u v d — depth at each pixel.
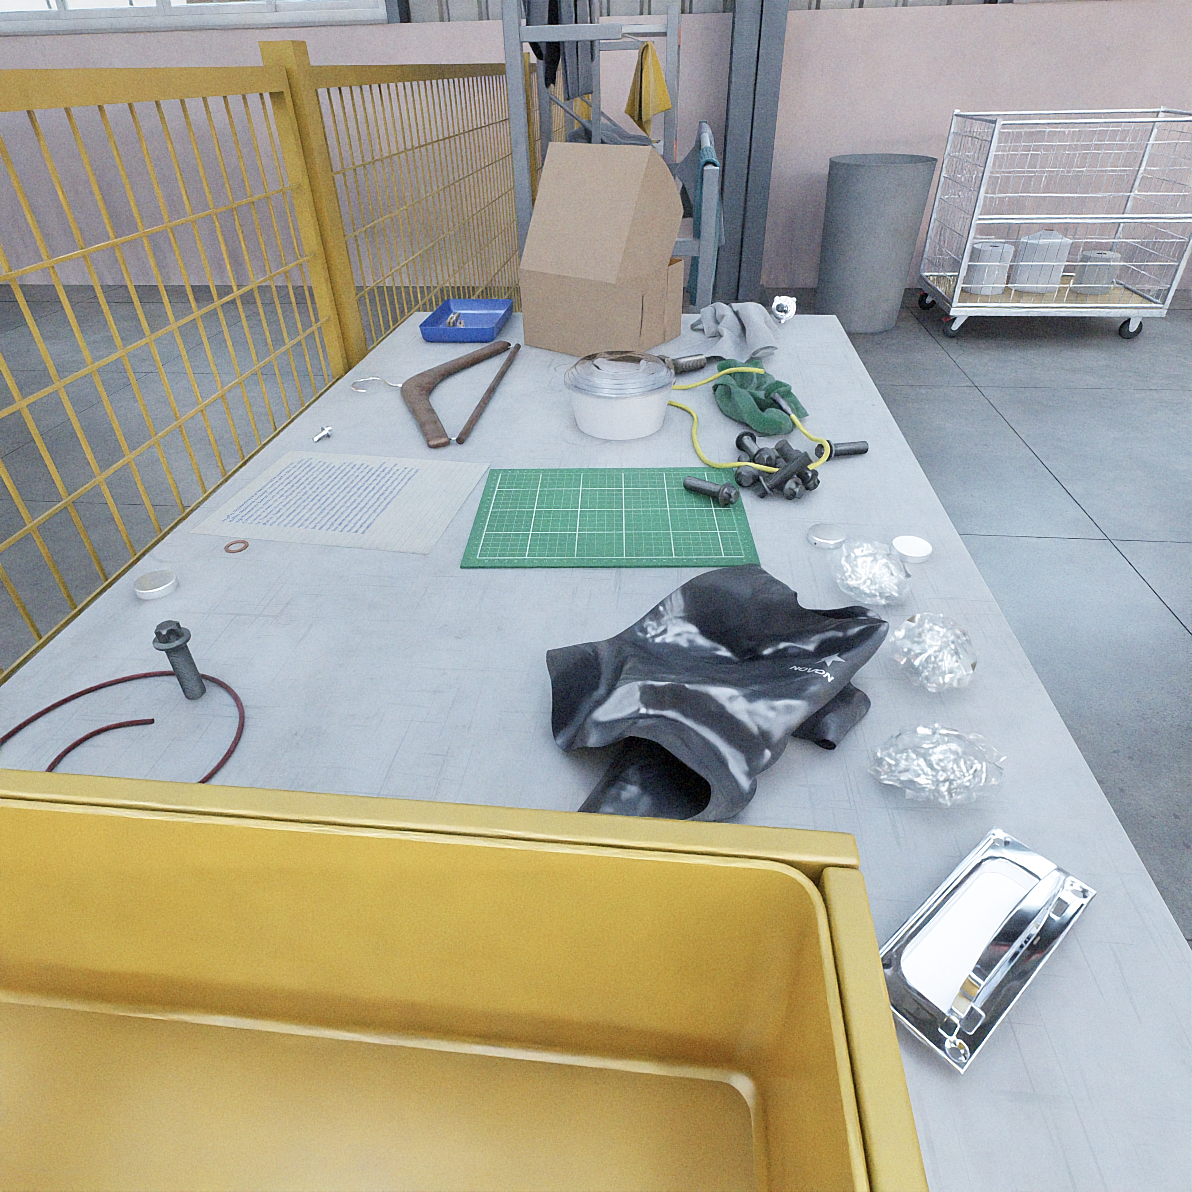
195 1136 0.351
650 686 0.526
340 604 0.708
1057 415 2.998
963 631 0.655
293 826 0.295
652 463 0.942
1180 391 3.179
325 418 1.087
